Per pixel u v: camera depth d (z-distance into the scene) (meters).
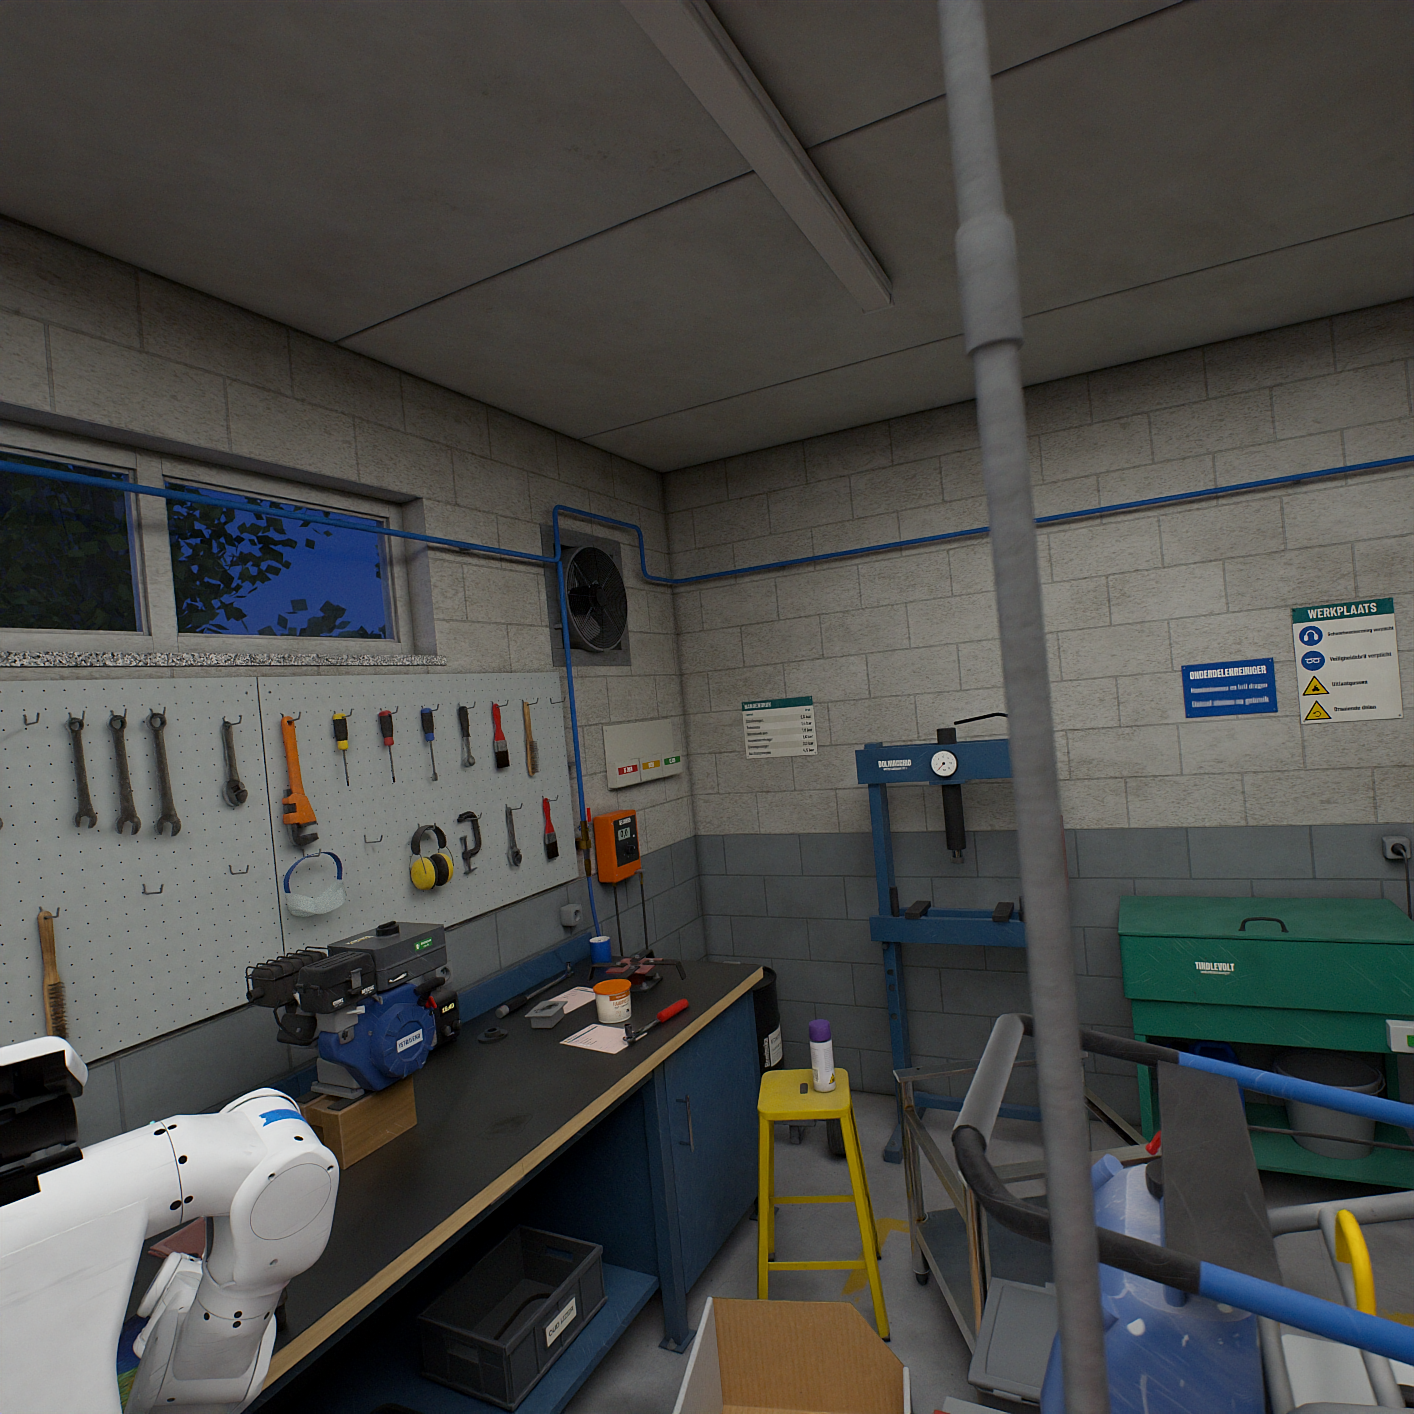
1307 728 2.998
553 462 3.355
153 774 1.881
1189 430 3.119
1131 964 2.812
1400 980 2.481
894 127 1.717
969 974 3.583
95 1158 0.781
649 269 2.193
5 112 1.437
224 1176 0.832
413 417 2.702
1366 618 2.901
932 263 2.298
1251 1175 0.837
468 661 2.839
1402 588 2.854
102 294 1.879
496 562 3.005
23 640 1.778
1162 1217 0.853
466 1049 2.440
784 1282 2.616
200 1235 1.595
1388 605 2.871
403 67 1.436
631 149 1.711
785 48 1.477
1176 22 1.490
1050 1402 0.813
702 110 1.616
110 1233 0.758
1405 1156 2.650
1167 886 3.226
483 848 2.800
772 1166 2.710
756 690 3.967
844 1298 2.520
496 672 2.959
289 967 1.856
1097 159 1.885
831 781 3.821
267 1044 2.091
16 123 1.465
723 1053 2.746
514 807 2.954
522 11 1.345
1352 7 1.484
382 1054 1.849
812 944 3.901
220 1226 0.899
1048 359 3.085
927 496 3.566
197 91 1.440
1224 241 2.311
